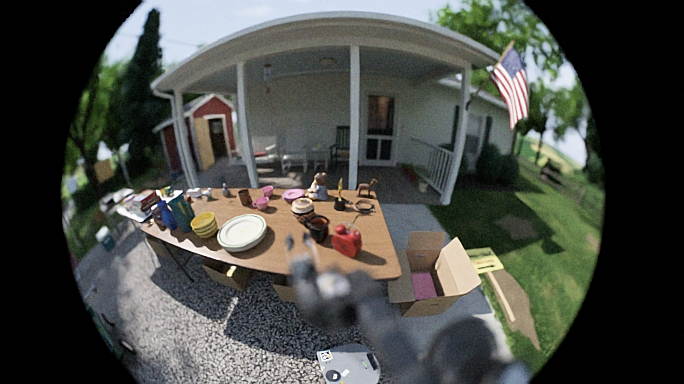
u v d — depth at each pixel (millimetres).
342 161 3870
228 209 944
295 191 1095
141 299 605
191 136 4050
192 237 664
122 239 1152
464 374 61
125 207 768
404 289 865
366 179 3383
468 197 2581
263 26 998
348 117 3723
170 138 4055
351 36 1332
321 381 522
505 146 3387
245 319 864
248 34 1054
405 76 2901
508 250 1215
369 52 1882
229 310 900
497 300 752
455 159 1999
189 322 681
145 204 778
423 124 3599
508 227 1597
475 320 130
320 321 242
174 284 941
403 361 111
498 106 2831
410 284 884
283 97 3535
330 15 951
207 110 4436
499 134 3257
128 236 1269
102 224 1204
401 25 974
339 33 1270
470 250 1368
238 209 947
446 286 914
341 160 4280
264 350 676
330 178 3431
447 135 3636
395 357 119
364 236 735
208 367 428
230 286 1090
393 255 617
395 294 851
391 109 3527
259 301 1031
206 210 923
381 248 659
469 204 2332
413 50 1330
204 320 752
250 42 1209
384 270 551
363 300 201
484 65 1096
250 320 865
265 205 927
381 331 152
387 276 525
